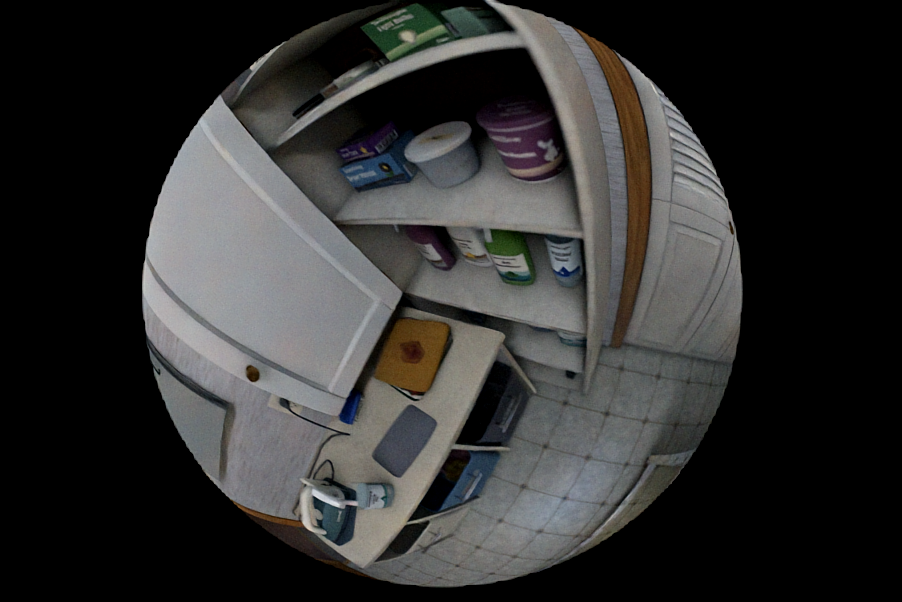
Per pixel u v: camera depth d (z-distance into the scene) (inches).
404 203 20.45
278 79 14.53
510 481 41.37
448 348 28.72
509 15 3.86
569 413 44.11
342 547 18.22
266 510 19.56
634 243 23.31
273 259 18.04
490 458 37.12
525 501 37.50
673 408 32.54
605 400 41.94
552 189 14.78
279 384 19.25
